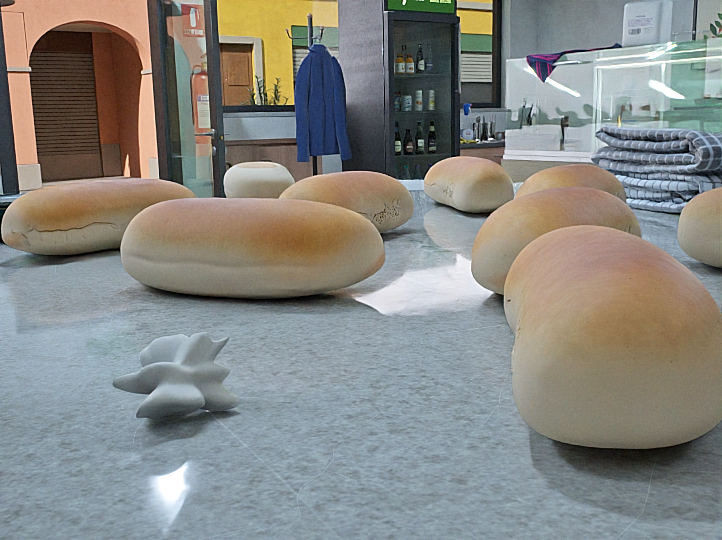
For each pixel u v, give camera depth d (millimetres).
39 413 258
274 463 216
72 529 183
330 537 177
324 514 187
